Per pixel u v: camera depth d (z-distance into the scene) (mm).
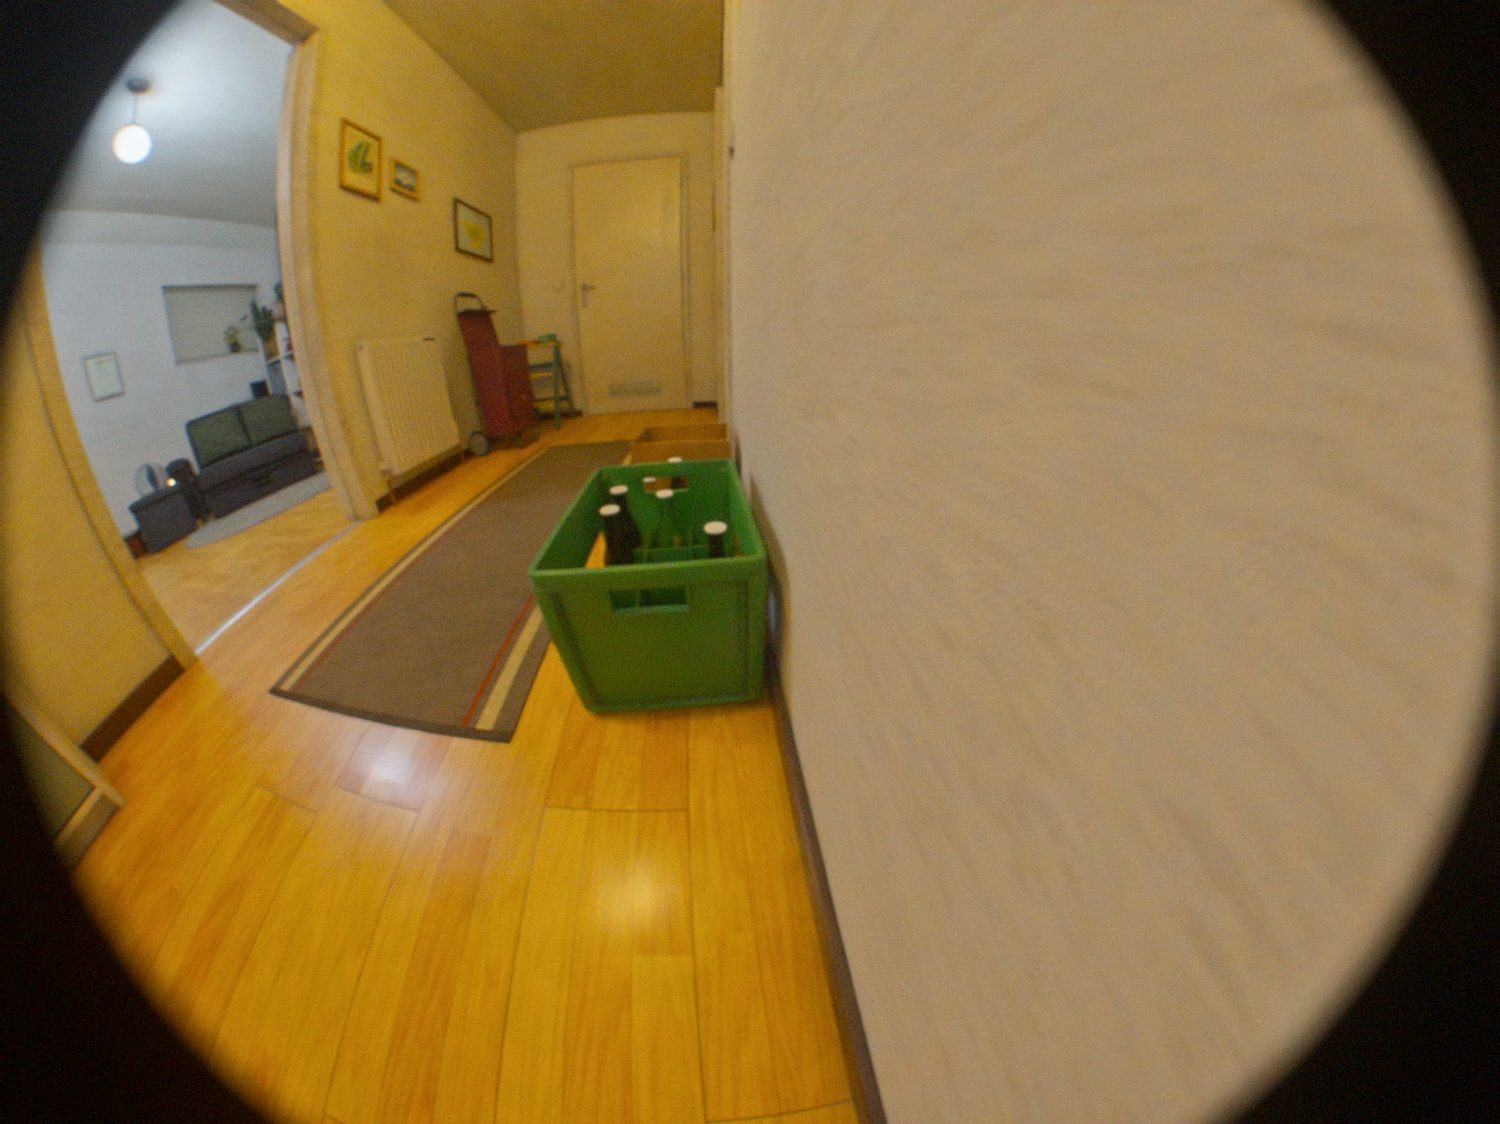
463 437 1759
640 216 2142
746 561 390
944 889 96
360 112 518
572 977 177
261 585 613
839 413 219
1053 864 55
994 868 75
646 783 392
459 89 956
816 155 191
